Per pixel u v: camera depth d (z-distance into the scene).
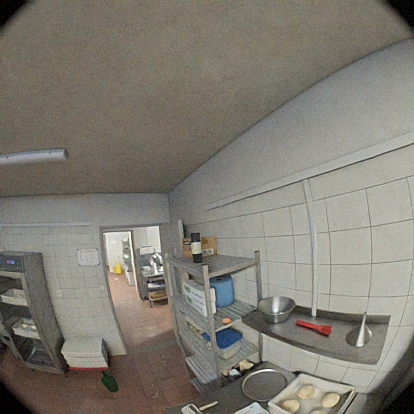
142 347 1.940
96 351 1.205
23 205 1.384
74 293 1.595
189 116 0.854
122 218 2.171
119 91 0.564
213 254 1.339
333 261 0.578
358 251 0.477
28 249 1.339
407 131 0.243
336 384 0.296
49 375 0.565
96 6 0.143
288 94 0.681
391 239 0.347
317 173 0.640
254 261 0.951
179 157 1.386
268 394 0.468
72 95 0.475
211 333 0.723
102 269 1.890
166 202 2.544
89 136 0.823
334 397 0.222
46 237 1.541
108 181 1.680
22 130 0.484
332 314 0.520
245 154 1.082
